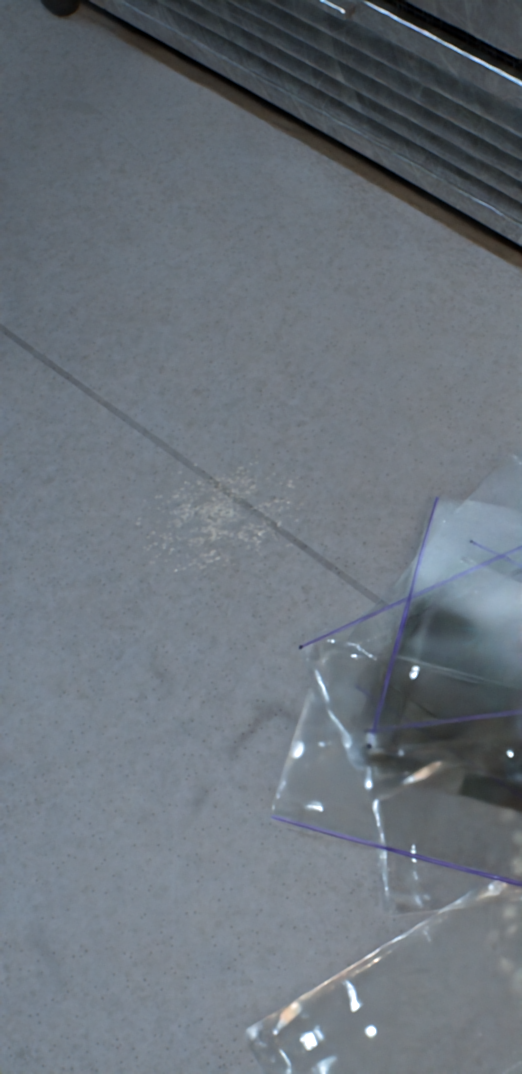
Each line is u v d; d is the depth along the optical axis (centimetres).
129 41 109.2
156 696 82.7
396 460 90.5
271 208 100.6
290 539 87.7
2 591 85.8
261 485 89.5
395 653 81.9
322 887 77.5
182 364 94.0
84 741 81.3
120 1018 73.9
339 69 92.5
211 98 106.1
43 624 84.8
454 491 89.4
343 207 100.7
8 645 84.1
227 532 87.9
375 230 99.7
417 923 76.6
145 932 76.1
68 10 110.0
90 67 107.8
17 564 86.7
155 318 95.8
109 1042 73.3
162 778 80.3
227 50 99.4
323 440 91.2
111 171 102.4
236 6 95.0
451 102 87.8
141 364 94.0
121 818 79.1
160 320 95.7
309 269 97.9
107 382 93.3
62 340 94.9
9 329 95.4
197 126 104.6
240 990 74.8
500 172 90.4
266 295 96.8
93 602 85.5
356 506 88.9
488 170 90.7
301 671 83.5
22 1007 74.1
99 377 93.5
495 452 90.9
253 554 87.2
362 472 90.0
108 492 89.2
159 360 94.1
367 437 91.3
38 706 82.3
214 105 105.7
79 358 94.2
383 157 96.7
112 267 98.0
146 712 82.2
